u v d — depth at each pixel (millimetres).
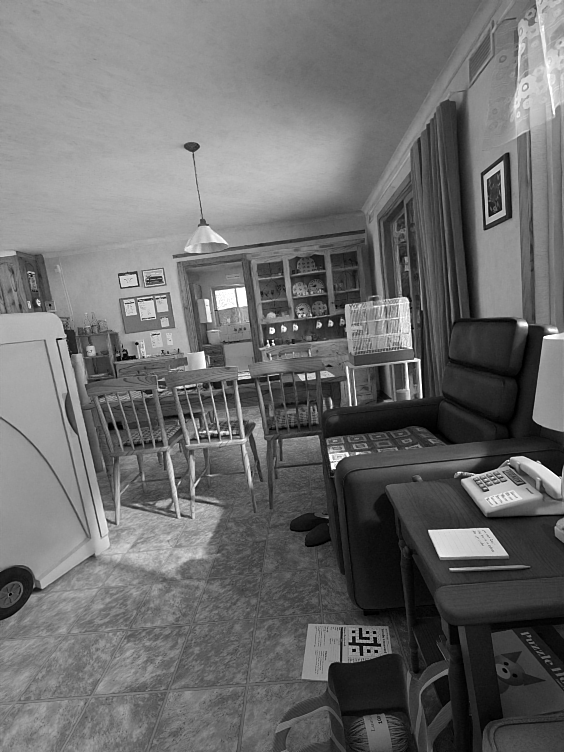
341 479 1239
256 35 1605
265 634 1309
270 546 1828
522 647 957
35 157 2378
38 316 1706
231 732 1003
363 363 2787
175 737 1008
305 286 4614
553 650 943
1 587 1521
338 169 3164
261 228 4578
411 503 951
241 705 1072
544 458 1187
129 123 2135
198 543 1932
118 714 1089
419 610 1332
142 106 1995
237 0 1424
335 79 1966
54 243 4306
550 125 1407
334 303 4364
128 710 1098
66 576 1787
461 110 1944
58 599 1628
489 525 819
